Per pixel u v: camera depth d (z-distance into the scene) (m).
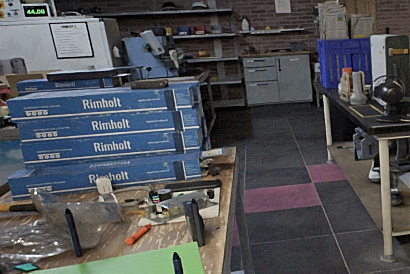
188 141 1.583
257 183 3.819
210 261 0.981
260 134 5.570
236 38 7.283
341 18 3.451
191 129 1.574
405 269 2.391
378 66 2.688
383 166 2.335
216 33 6.784
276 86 7.045
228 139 5.393
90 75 2.875
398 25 7.699
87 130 1.513
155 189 1.424
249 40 7.325
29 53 4.318
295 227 2.951
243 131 5.776
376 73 2.778
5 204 1.282
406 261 2.470
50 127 1.489
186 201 1.151
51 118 1.483
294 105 7.256
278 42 7.415
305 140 5.177
